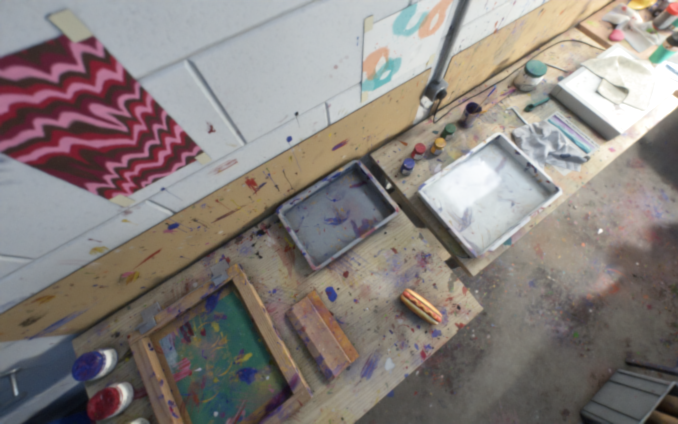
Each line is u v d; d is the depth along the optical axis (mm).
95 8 318
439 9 683
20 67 318
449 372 1571
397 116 1014
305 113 697
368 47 638
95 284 721
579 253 1831
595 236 1875
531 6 974
